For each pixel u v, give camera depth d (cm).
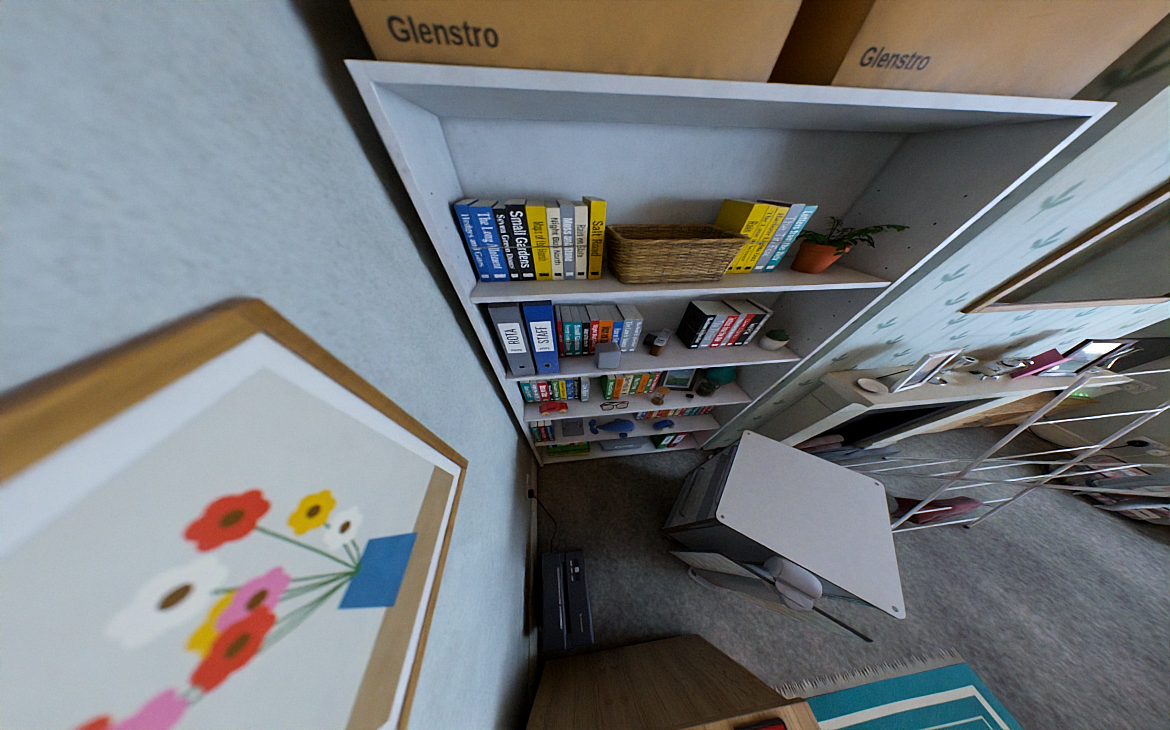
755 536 71.3
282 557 18.6
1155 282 76.1
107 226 13.7
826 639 106.2
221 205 18.7
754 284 63.0
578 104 37.7
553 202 59.0
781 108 38.2
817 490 81.8
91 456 11.6
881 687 96.2
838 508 77.5
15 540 9.8
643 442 157.0
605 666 87.9
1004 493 155.9
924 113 40.0
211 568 14.9
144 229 15.0
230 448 16.4
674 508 137.5
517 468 112.2
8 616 9.6
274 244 22.1
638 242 51.7
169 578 13.4
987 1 29.7
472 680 48.7
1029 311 82.2
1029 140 45.4
